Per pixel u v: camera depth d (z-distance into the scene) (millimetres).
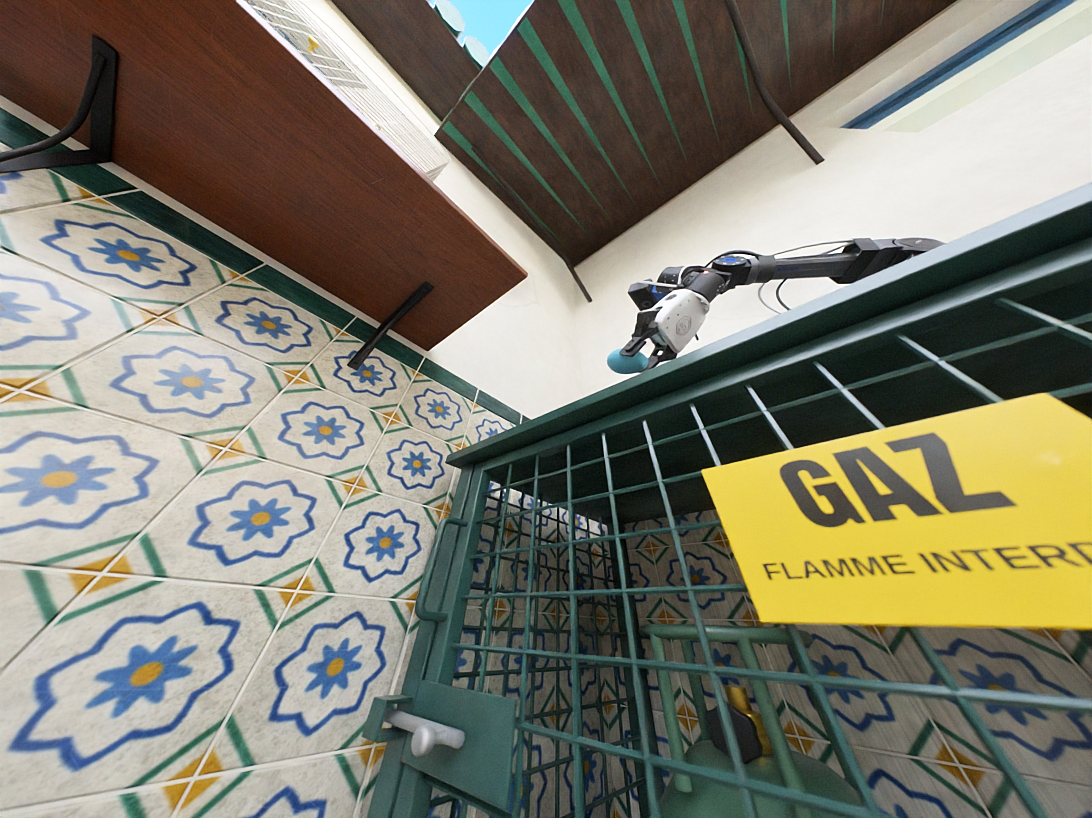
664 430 411
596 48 1226
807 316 260
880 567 167
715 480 249
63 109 378
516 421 806
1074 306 243
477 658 376
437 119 1592
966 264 219
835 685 160
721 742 296
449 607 351
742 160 1553
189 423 349
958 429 180
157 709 252
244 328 439
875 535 176
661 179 1710
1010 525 150
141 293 374
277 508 369
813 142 1258
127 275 373
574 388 1191
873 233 829
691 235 1424
